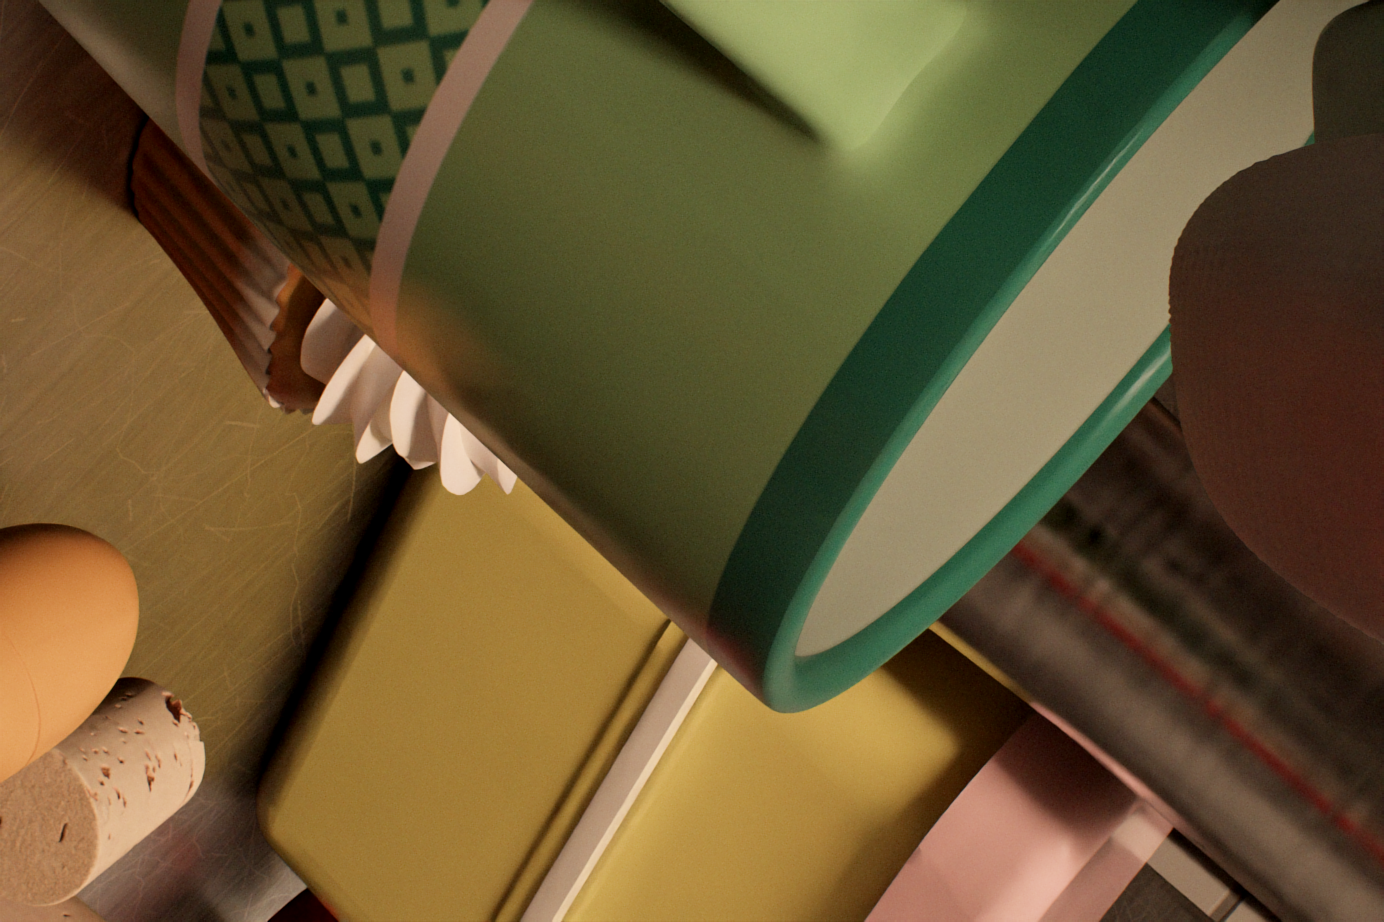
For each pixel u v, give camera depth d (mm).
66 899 474
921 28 240
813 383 249
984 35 243
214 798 591
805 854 525
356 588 562
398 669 559
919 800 509
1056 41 243
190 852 602
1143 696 449
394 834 575
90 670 416
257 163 278
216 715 559
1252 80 316
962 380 324
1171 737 449
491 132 258
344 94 265
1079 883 518
